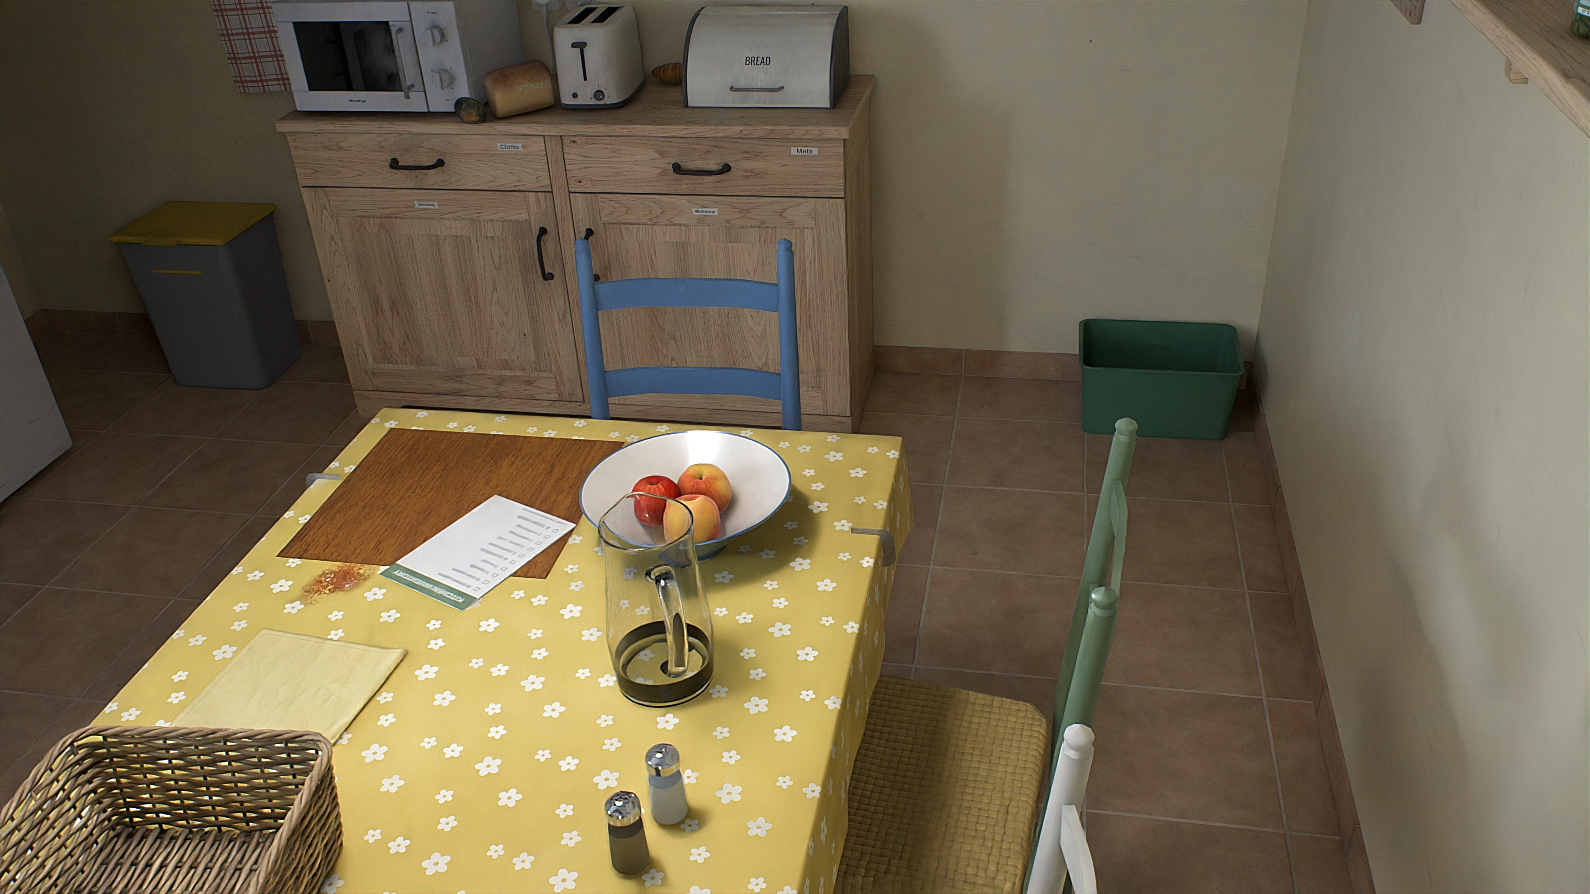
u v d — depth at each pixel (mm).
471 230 3187
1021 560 2850
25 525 3181
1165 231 3277
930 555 2884
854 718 1490
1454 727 1647
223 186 3755
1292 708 2414
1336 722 2267
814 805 1279
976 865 1579
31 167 3852
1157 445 3231
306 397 3685
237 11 3373
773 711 1396
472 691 1449
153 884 1227
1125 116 3147
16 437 3232
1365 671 2094
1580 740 1274
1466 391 1678
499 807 1298
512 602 1586
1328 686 2343
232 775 1249
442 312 3326
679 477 1675
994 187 3305
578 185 3062
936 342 3567
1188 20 3005
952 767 1726
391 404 3515
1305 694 2444
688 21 3236
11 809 1156
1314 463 2574
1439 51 1889
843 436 1885
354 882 1225
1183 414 3206
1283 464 2898
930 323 3540
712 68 2993
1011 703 1818
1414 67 2018
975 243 3394
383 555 1683
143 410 3667
